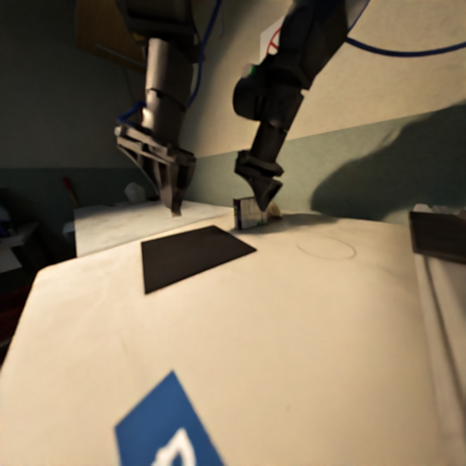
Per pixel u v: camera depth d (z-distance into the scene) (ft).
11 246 2.126
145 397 0.285
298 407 0.264
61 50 3.012
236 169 0.868
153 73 0.602
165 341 0.382
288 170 1.783
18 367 0.344
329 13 0.532
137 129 0.624
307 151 1.587
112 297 0.536
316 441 0.230
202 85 2.270
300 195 1.777
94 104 3.503
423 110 1.033
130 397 0.287
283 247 0.828
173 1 0.526
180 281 0.600
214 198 2.915
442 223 0.650
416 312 0.423
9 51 2.627
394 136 1.155
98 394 0.293
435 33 0.921
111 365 0.338
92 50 2.556
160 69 0.593
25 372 0.334
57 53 2.986
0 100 2.667
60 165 3.335
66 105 3.211
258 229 1.115
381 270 0.603
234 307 0.470
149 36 0.592
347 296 0.488
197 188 3.209
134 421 0.257
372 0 1.037
